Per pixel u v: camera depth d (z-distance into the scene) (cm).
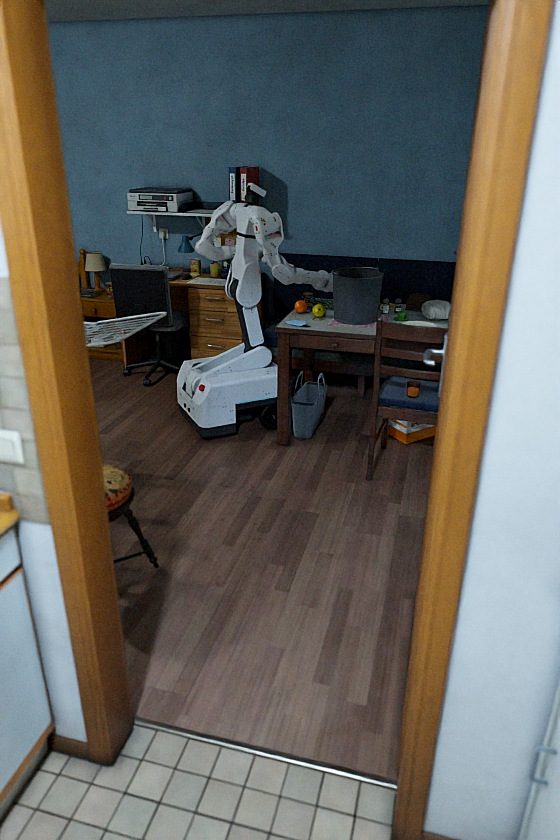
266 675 215.4
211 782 179.3
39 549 157.2
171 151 476.7
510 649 132.2
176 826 167.7
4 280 128.0
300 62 429.8
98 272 533.3
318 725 197.1
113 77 466.2
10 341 133.6
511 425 113.0
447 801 155.0
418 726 145.8
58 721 183.7
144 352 522.7
